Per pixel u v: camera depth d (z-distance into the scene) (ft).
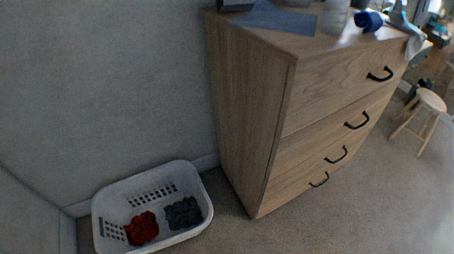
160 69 2.180
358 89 1.523
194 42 2.147
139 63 2.012
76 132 2.137
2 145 1.611
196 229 2.296
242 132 2.079
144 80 2.174
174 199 3.494
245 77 1.554
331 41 1.027
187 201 3.374
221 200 3.456
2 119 1.464
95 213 2.454
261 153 1.786
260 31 1.151
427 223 2.350
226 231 3.020
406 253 2.111
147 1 1.622
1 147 1.614
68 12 1.317
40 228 2.057
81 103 1.950
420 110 4.773
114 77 1.970
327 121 1.608
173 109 2.649
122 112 2.302
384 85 1.865
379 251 2.316
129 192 3.323
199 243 2.884
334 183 3.467
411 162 3.475
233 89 1.891
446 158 3.283
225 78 1.988
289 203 3.294
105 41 1.679
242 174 2.661
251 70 1.418
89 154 2.446
